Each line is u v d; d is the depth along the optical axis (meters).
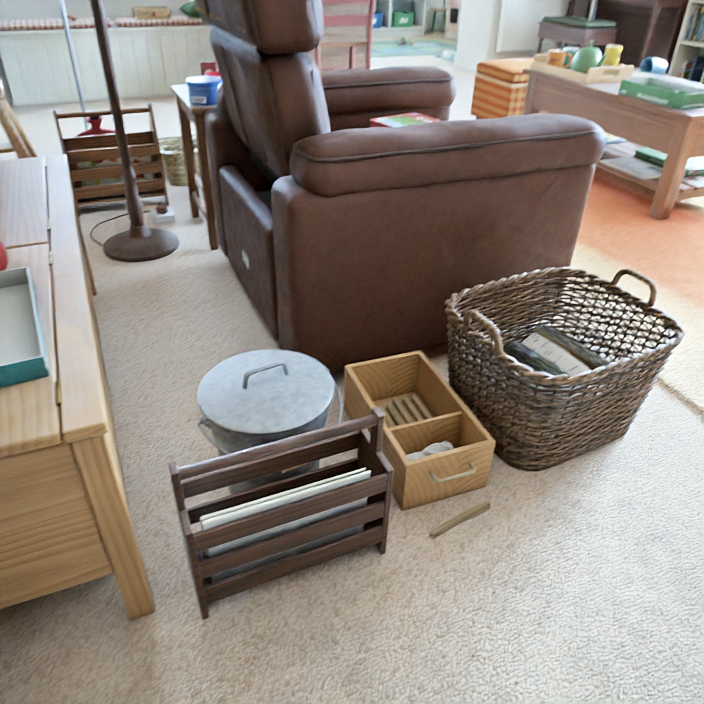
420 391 1.558
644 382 1.348
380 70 2.015
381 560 1.174
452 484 1.288
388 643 1.035
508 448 1.363
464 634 1.052
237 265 1.930
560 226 1.629
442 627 1.062
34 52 4.019
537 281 1.585
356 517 1.082
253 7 1.192
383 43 7.003
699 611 1.097
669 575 1.159
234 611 1.078
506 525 1.251
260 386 1.185
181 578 1.130
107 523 0.917
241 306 1.965
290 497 0.990
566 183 1.558
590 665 1.011
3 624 1.046
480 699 0.961
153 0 4.514
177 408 1.535
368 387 1.528
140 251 2.219
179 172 2.833
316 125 1.404
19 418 0.815
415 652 1.023
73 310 1.049
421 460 1.212
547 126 1.491
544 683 0.984
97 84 4.267
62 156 1.766
